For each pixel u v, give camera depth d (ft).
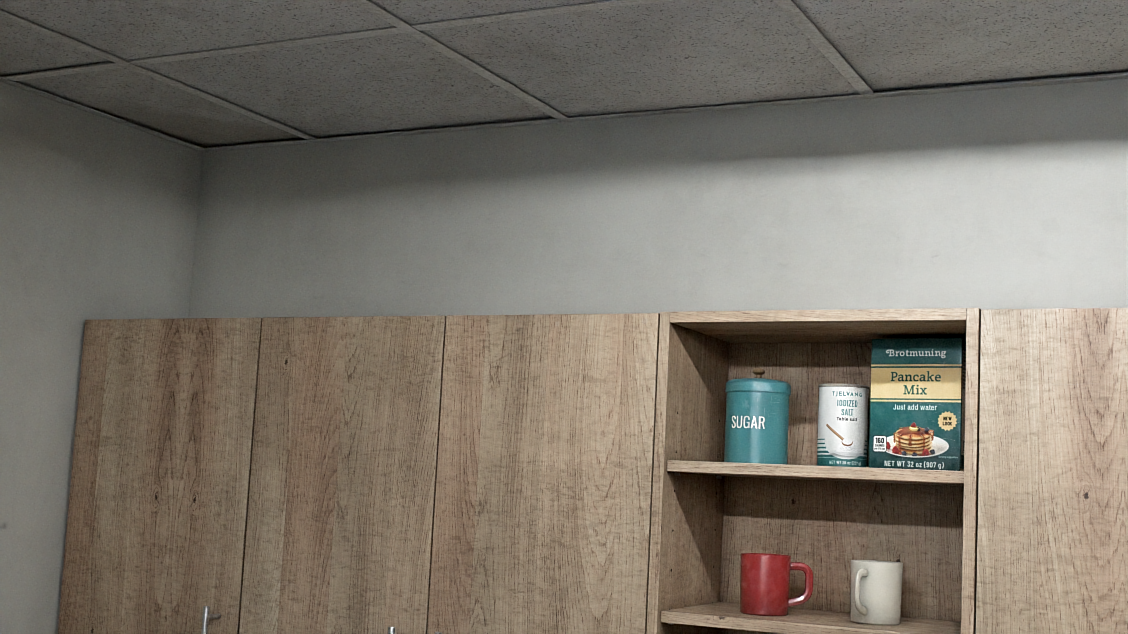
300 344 8.515
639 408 7.455
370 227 9.694
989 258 7.777
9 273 8.827
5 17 7.507
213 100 9.014
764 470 7.141
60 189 9.217
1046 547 6.442
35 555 8.990
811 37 7.195
